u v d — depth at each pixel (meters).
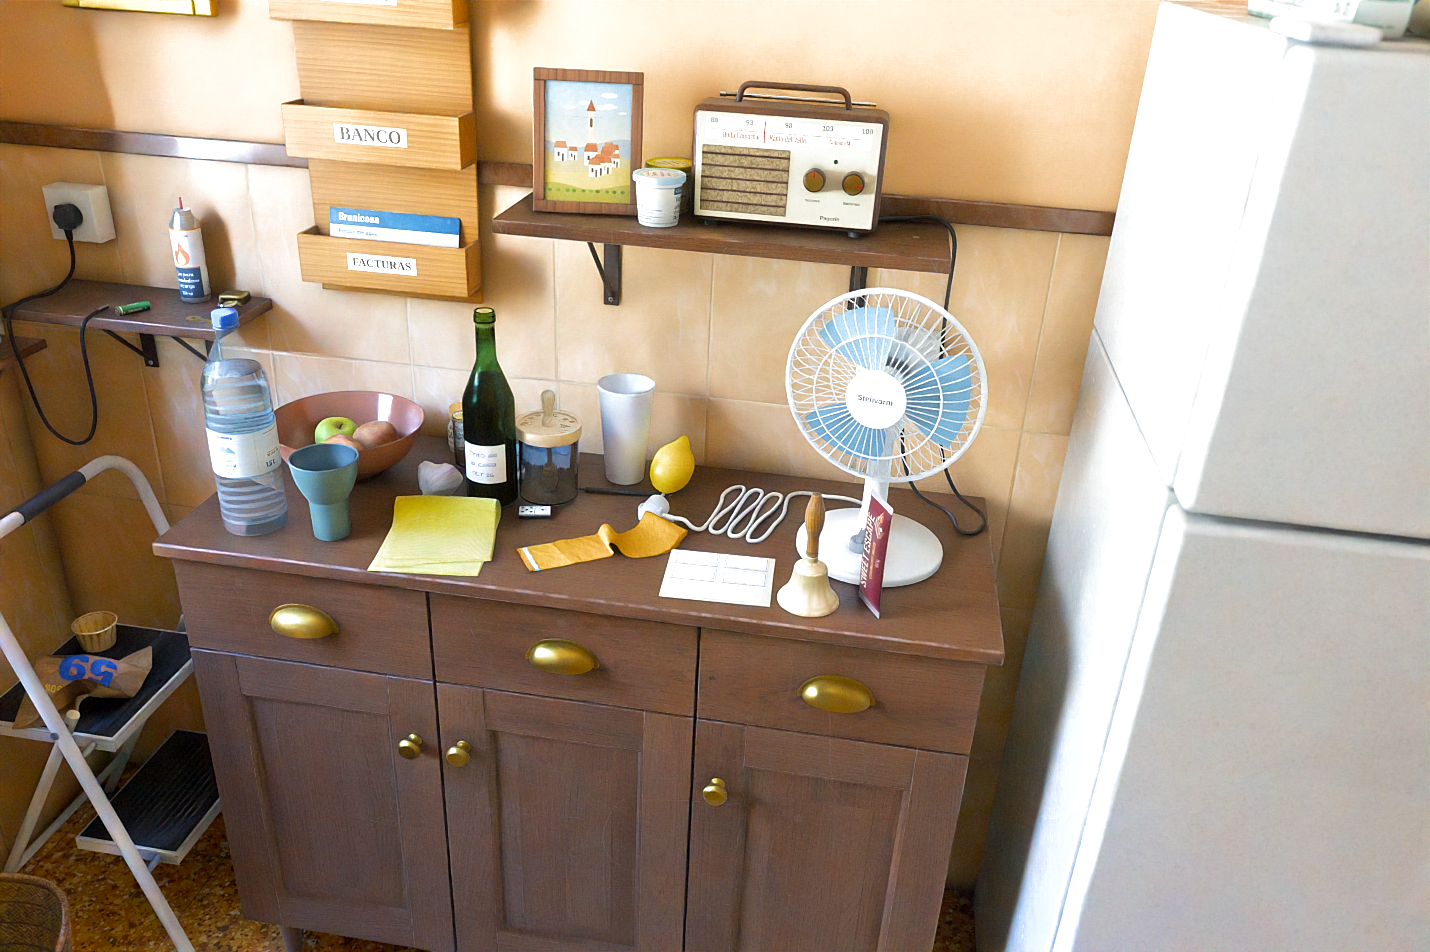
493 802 1.688
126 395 1.988
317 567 1.522
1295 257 0.962
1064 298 1.654
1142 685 1.173
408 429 1.805
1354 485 1.042
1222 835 1.241
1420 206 0.929
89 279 1.896
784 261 1.695
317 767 1.711
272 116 1.721
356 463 1.544
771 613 1.466
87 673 1.873
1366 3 0.937
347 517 1.580
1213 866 1.261
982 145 1.578
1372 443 1.022
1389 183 0.925
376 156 1.640
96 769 2.357
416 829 1.735
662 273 1.733
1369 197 0.932
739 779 1.589
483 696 1.596
